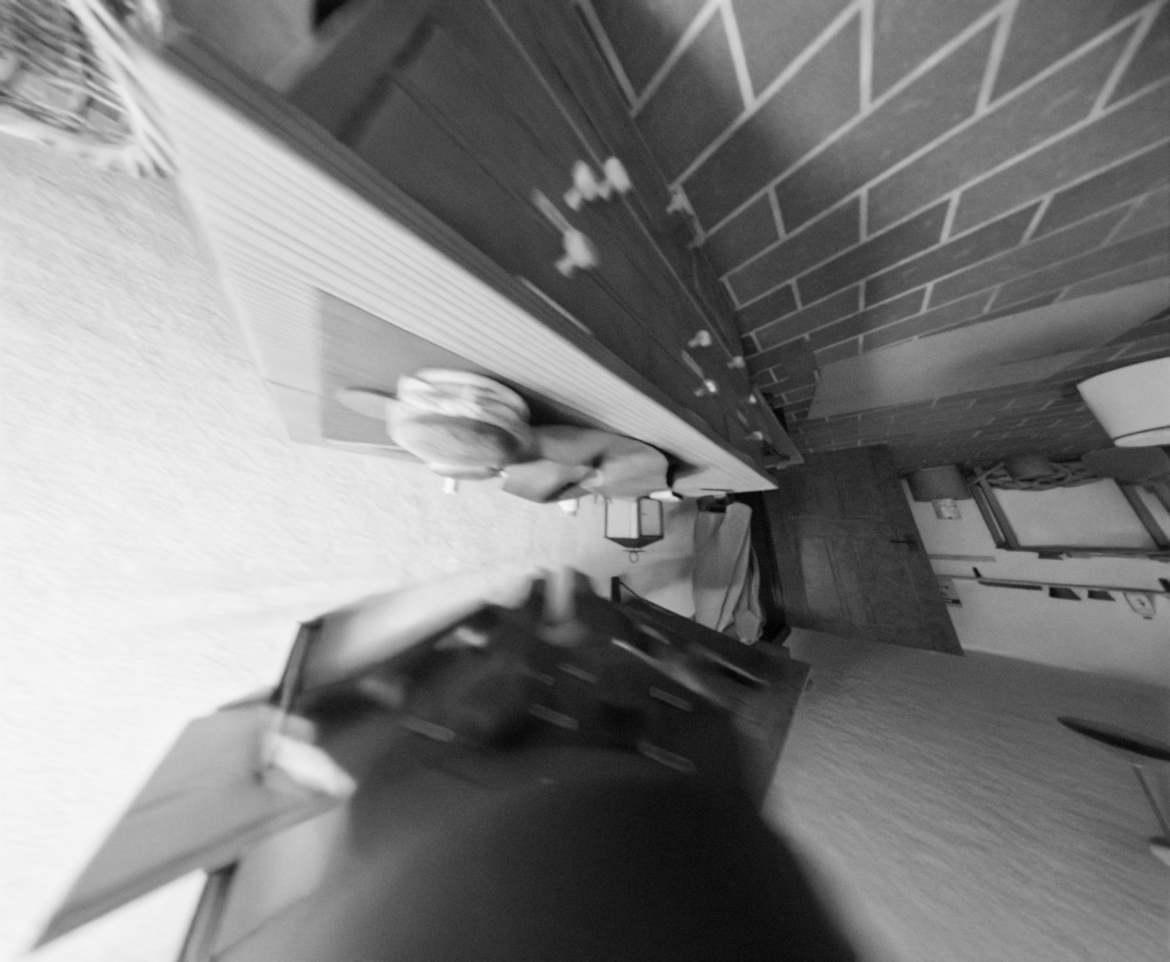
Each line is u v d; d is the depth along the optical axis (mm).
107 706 260
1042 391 1324
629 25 401
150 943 252
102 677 261
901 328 955
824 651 2452
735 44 415
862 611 1867
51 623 250
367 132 127
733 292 833
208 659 304
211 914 252
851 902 750
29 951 134
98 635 264
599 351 198
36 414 264
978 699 1749
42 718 239
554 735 53
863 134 503
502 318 154
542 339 170
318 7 240
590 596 114
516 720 53
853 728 1449
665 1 382
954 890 781
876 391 1350
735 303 871
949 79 441
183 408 326
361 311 151
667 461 434
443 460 216
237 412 356
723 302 708
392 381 220
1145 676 2031
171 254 344
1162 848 879
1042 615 2375
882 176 561
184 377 331
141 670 275
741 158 538
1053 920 724
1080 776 1180
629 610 106
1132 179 555
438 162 153
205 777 218
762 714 71
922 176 558
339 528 403
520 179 204
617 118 389
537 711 59
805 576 2098
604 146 339
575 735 53
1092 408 1207
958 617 2673
